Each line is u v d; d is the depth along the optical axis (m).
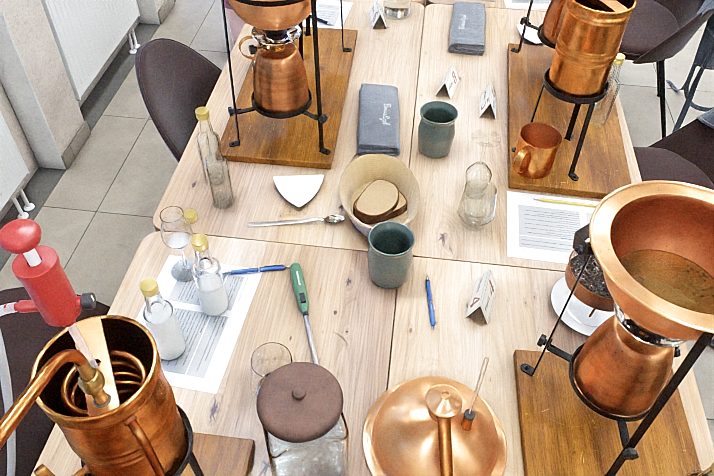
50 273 0.572
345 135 1.678
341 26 1.860
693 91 2.713
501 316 1.291
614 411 1.012
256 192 1.526
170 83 1.832
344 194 1.462
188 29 3.470
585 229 0.914
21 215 2.482
